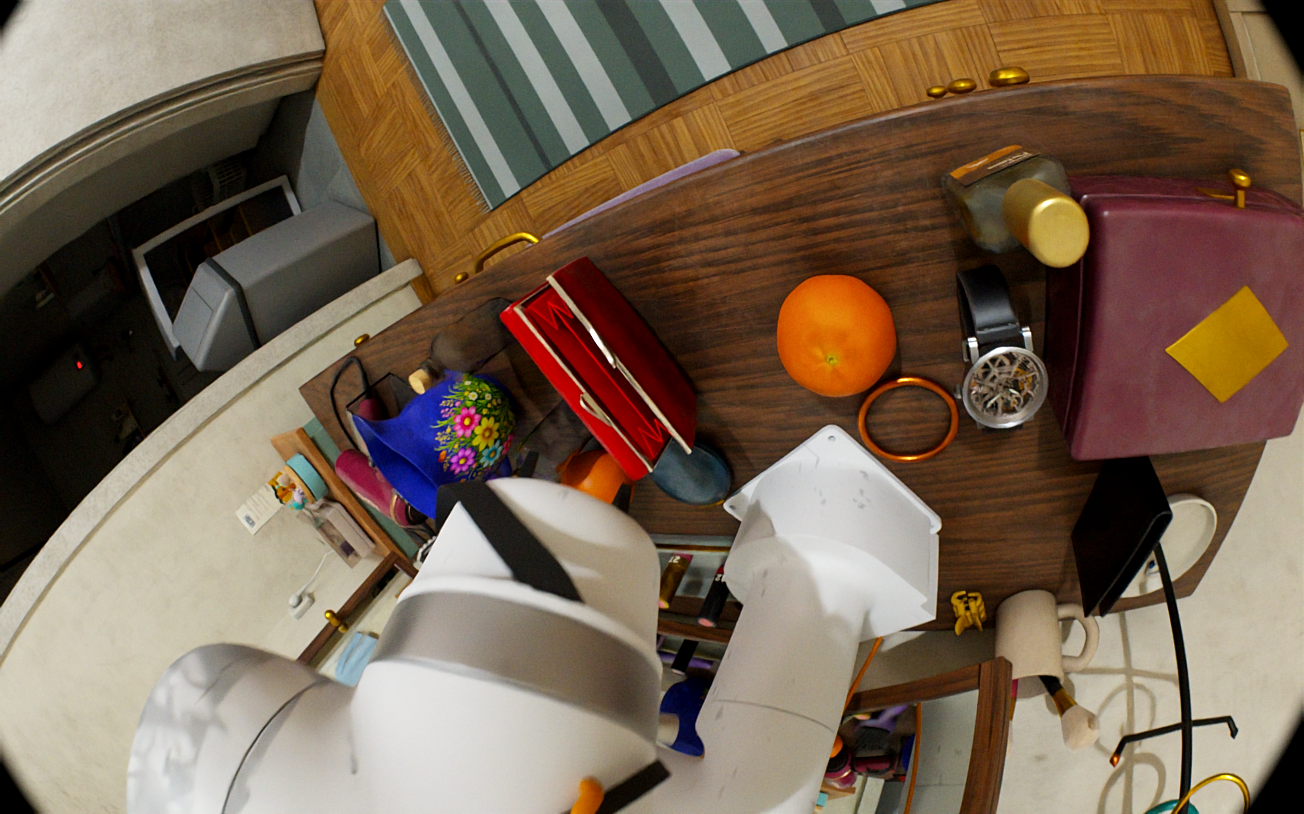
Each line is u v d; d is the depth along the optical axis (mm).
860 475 277
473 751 59
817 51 666
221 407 900
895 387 248
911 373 239
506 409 391
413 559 960
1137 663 189
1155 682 159
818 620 220
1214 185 70
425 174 1246
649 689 93
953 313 207
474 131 1080
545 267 312
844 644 213
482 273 343
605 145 977
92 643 410
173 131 759
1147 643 194
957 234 184
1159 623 197
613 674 86
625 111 901
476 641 79
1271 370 57
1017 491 241
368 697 68
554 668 79
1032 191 98
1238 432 80
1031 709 239
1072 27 364
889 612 254
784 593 241
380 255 1572
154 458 710
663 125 894
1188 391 97
